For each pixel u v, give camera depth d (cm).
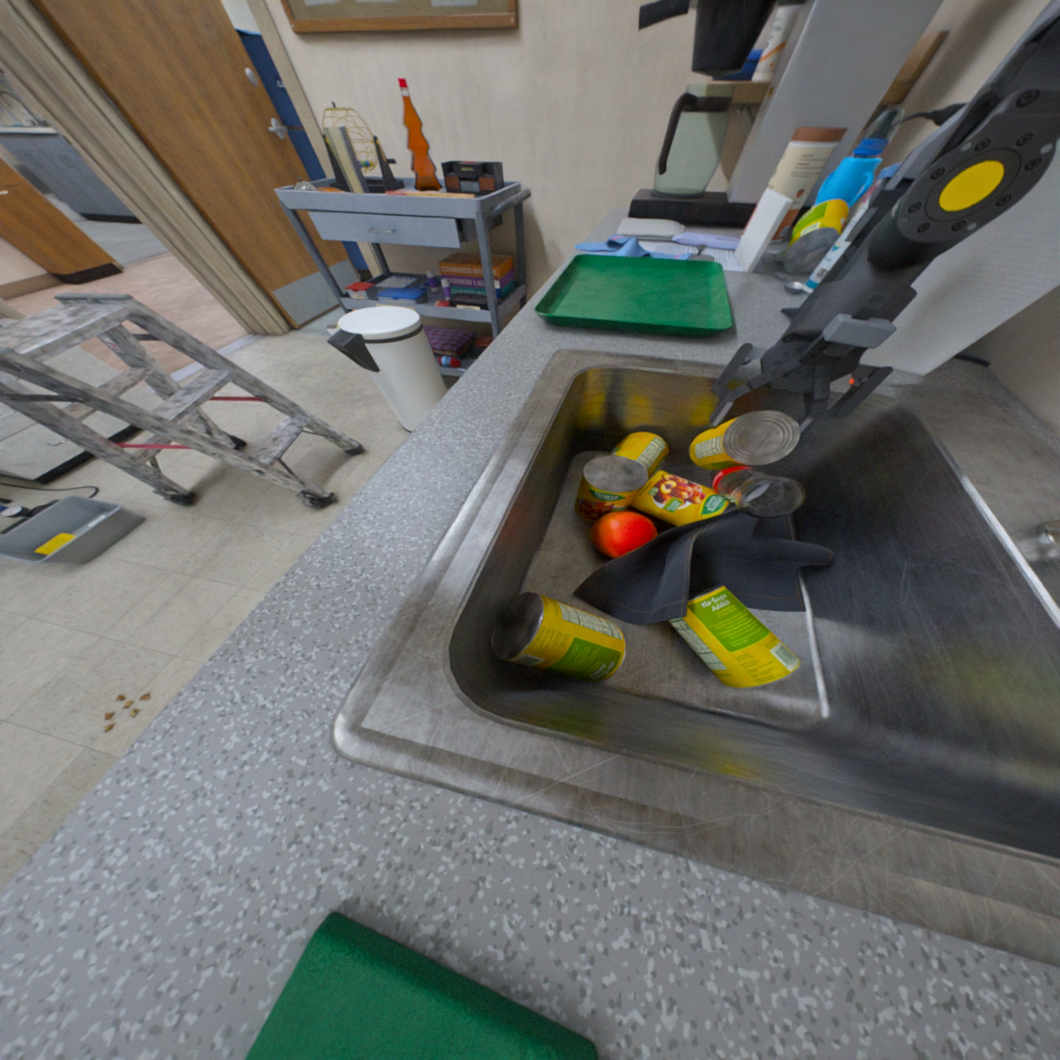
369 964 10.3
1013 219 24.2
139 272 306.6
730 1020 10.3
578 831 13.0
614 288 49.9
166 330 89.8
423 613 18.2
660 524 41.7
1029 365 32.2
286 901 11.8
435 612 18.3
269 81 177.2
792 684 30.3
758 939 11.3
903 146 62.0
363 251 158.9
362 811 13.3
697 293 48.7
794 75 54.5
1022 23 44.8
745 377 34.1
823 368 28.2
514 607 27.8
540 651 22.7
